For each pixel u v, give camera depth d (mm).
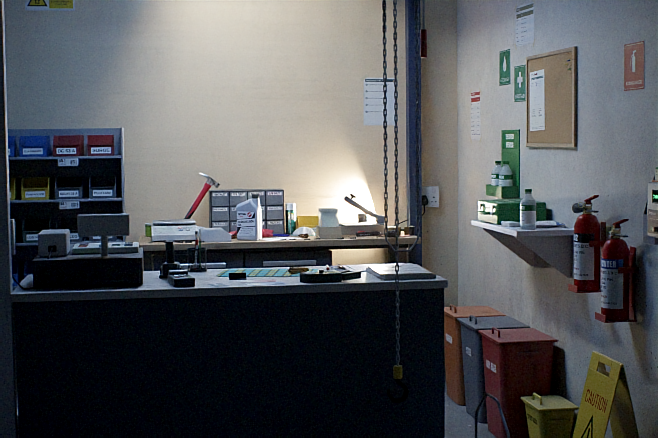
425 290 4348
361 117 6975
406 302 4339
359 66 6951
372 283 4289
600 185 4853
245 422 4269
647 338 4422
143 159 6776
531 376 5333
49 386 4139
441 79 7041
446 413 5967
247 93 6850
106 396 4176
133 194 6780
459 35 6984
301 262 6314
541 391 5351
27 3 6600
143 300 4174
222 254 6272
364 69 6957
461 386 6113
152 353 4193
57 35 6643
